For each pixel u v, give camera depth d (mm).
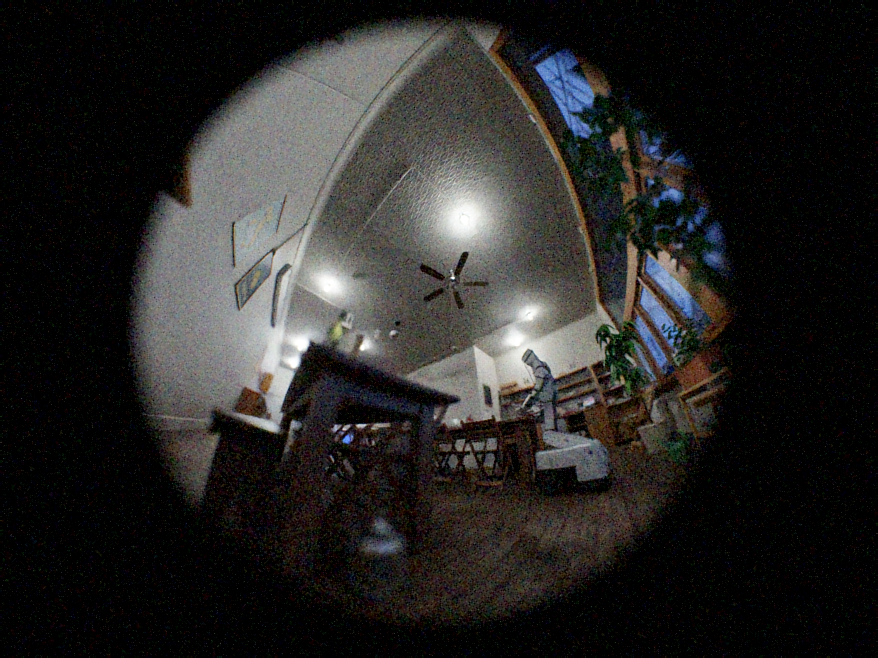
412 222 2490
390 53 590
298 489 336
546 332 4585
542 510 709
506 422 1693
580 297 3472
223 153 373
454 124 1429
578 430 2986
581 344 3852
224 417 342
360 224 2487
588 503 595
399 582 215
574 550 278
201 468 437
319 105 672
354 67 547
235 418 369
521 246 2697
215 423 334
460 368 5118
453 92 1130
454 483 1875
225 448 374
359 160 1746
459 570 313
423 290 3577
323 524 515
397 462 730
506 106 1190
